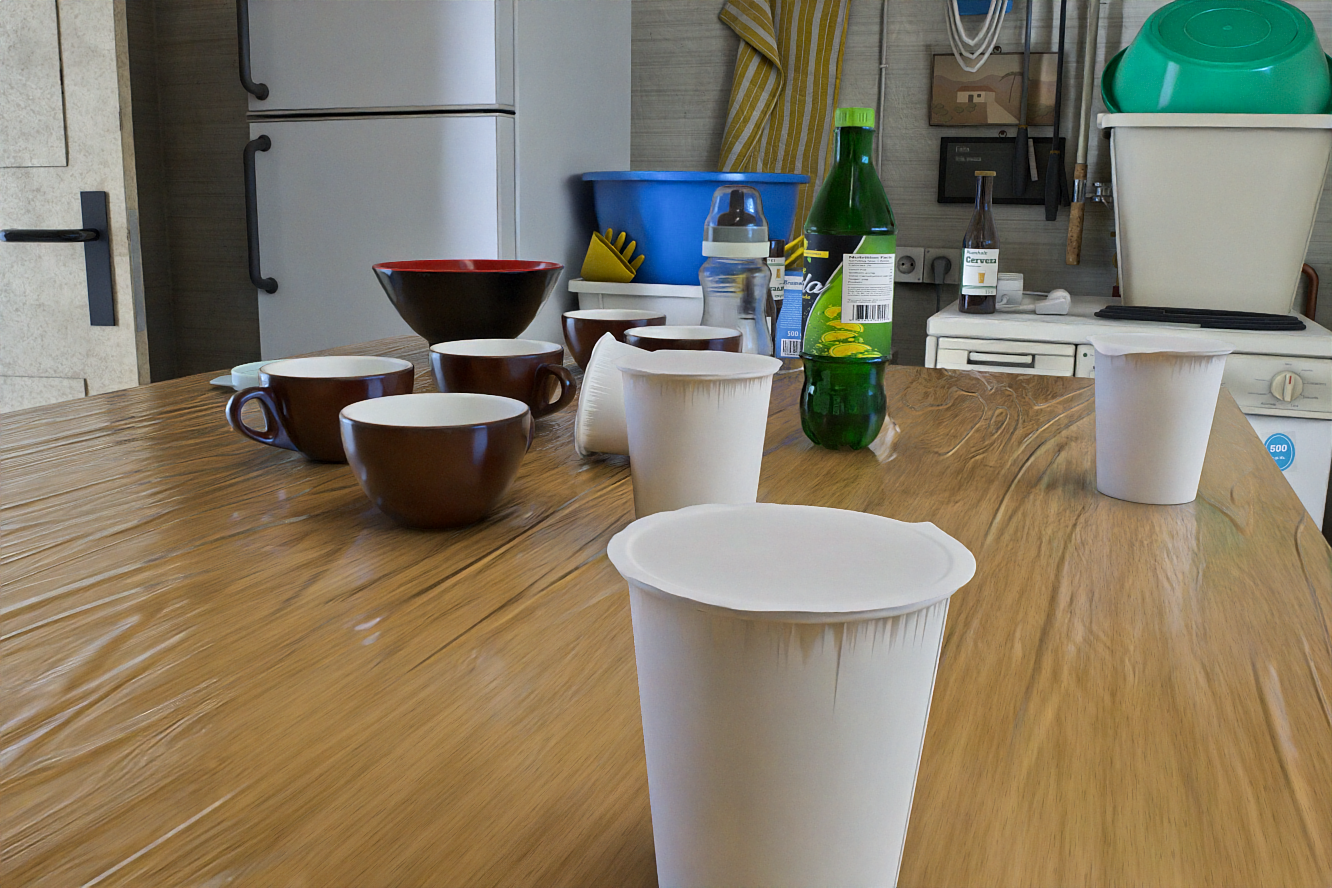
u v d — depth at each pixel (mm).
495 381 809
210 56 3012
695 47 2546
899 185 2443
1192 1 1901
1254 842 309
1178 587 519
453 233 2057
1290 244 1767
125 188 1837
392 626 463
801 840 245
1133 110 1872
